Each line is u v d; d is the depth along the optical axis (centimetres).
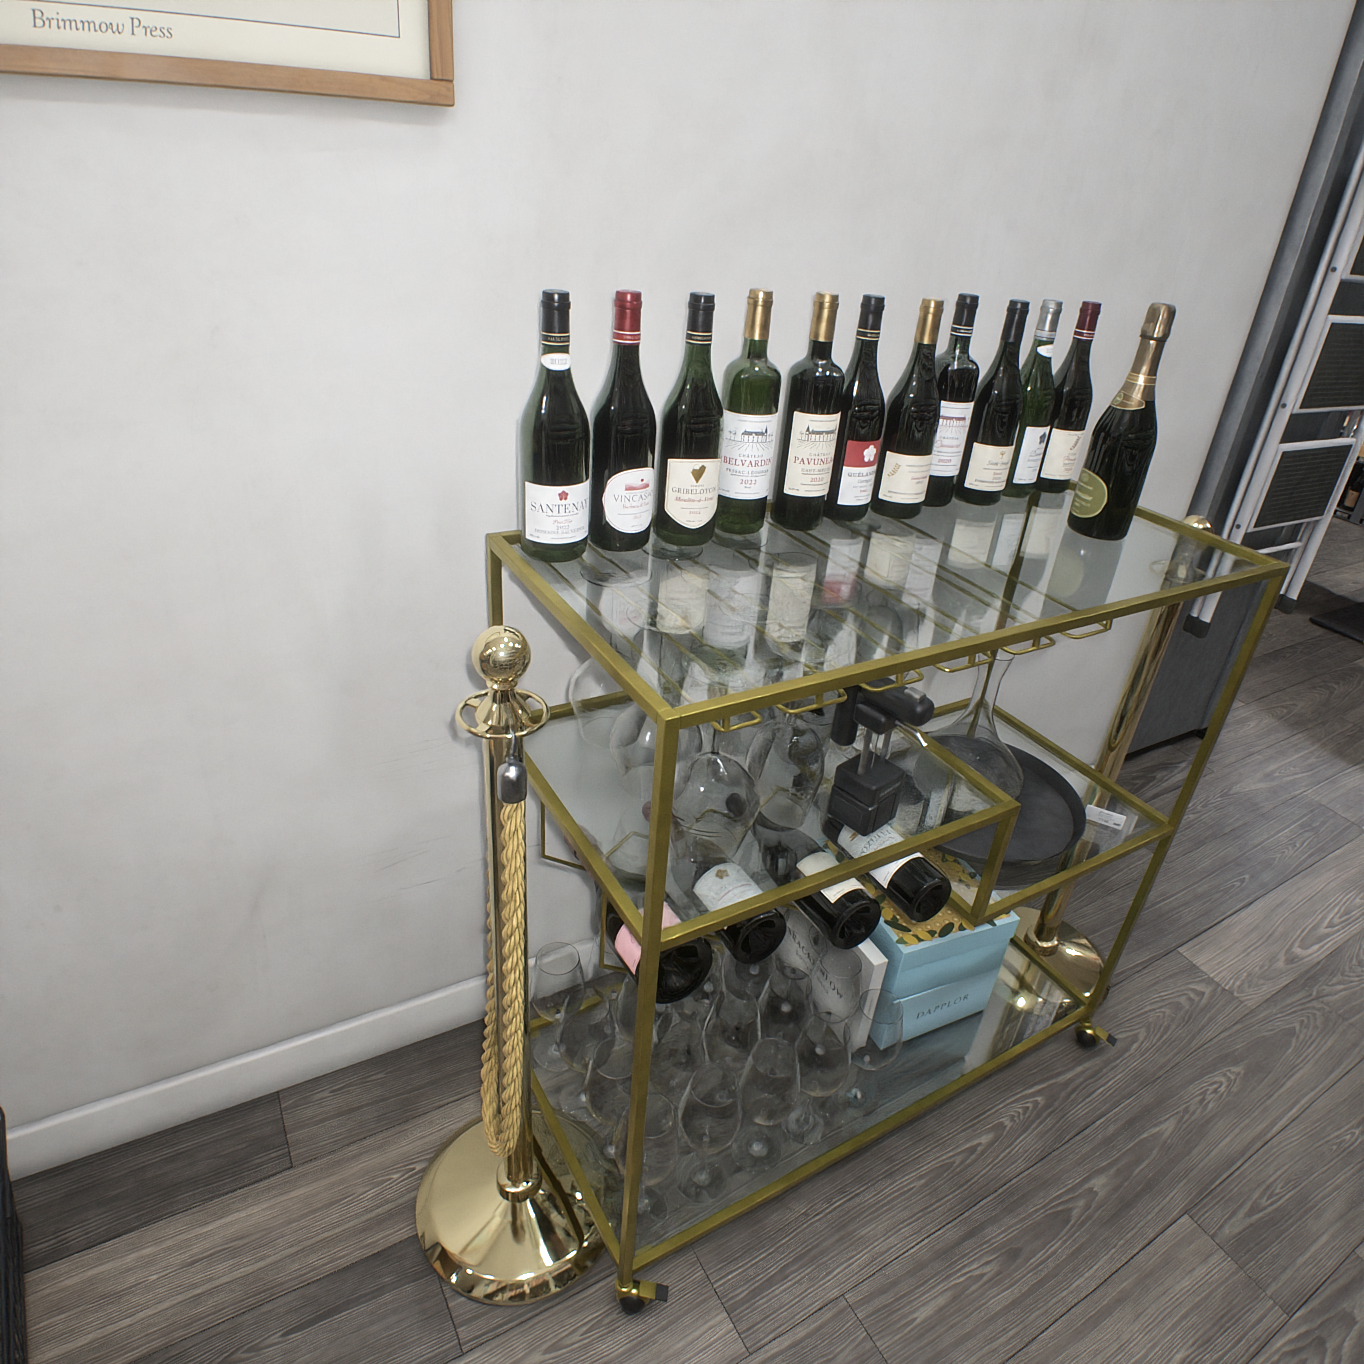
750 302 106.8
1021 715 214.7
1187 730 270.5
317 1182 138.8
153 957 129.8
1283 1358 125.7
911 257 138.1
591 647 88.0
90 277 89.6
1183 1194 147.7
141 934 127.1
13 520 96.1
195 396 99.5
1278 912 211.4
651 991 94.0
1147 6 137.5
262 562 111.7
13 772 108.2
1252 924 207.2
